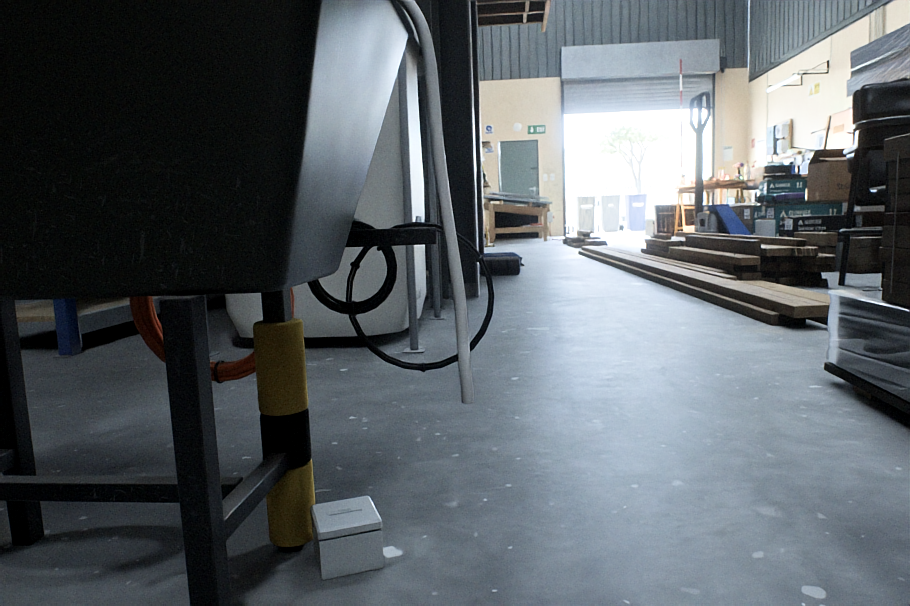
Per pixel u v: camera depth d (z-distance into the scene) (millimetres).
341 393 1390
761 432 1043
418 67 2335
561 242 9918
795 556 662
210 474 503
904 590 592
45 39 426
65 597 634
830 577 620
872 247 3509
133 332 2365
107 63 430
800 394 1249
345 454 1015
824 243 3654
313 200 517
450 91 3011
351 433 1118
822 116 9963
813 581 615
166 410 1303
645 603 593
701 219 4721
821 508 767
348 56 508
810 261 2961
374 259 1829
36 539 752
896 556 652
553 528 746
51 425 1224
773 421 1095
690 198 10127
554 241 10481
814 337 1805
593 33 13117
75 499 622
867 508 761
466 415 1199
